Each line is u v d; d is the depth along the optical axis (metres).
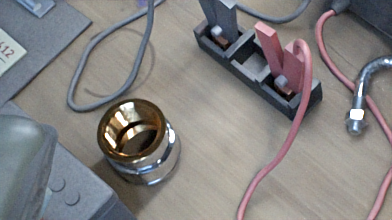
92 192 0.476
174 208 0.555
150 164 0.537
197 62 0.609
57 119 0.605
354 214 0.531
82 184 0.480
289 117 0.568
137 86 0.607
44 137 0.110
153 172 0.543
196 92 0.597
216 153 0.570
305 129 0.567
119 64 0.620
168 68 0.611
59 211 0.474
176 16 0.633
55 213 0.473
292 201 0.543
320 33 0.581
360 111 0.548
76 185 0.480
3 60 0.632
